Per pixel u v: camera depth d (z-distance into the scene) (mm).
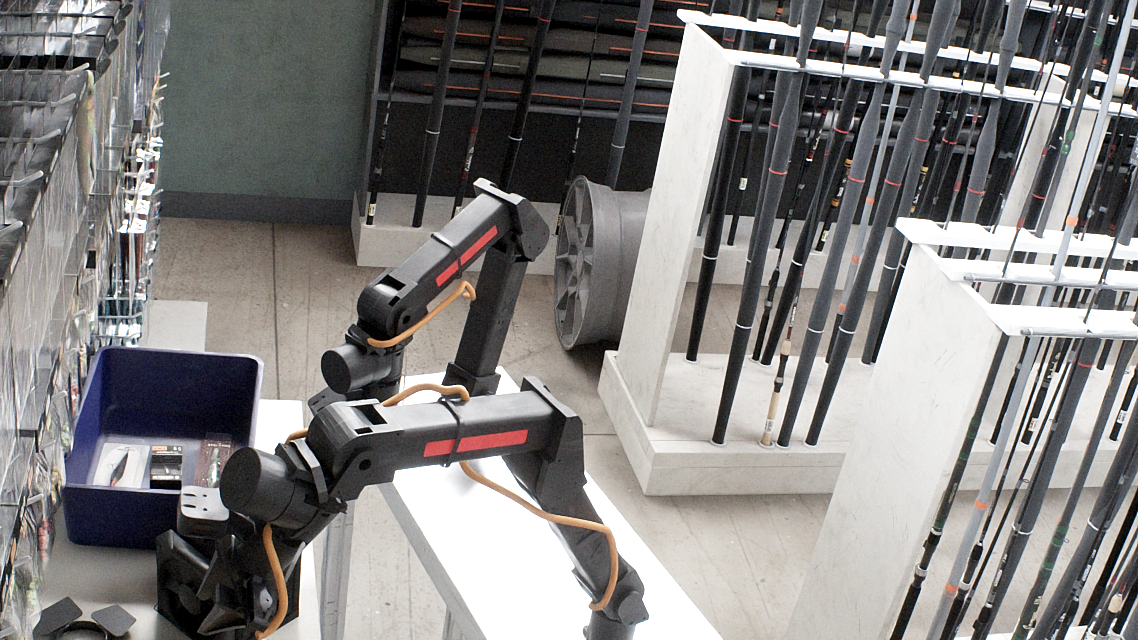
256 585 1161
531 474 1301
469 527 1740
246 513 1104
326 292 4185
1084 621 3009
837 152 3588
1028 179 3684
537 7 4191
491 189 1724
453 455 1211
